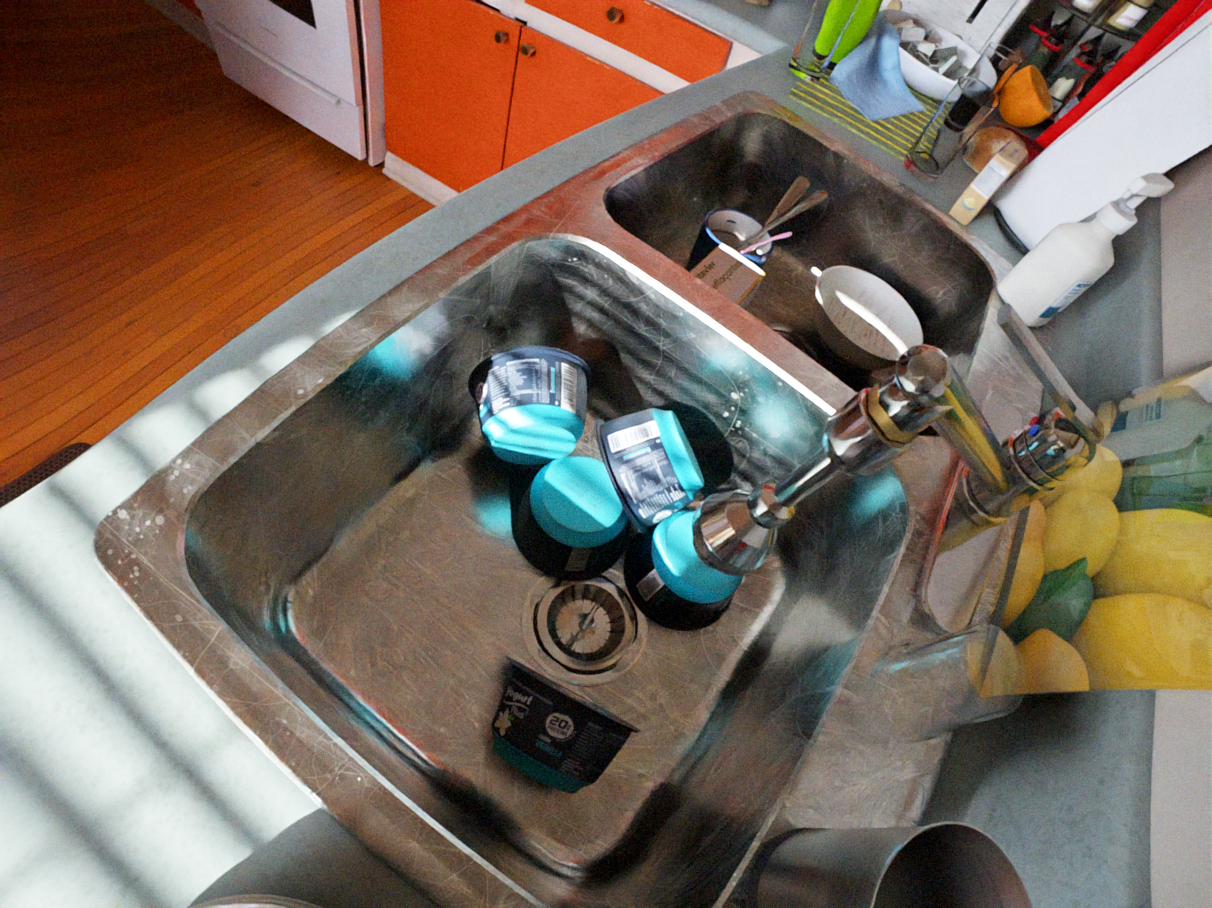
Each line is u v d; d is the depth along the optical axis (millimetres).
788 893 230
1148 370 452
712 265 581
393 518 493
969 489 405
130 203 1397
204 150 1554
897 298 700
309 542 437
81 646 247
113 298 1251
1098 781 263
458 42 1166
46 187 1358
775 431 474
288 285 1386
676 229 708
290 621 429
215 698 252
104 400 1132
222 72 1753
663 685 482
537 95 1169
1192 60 494
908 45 795
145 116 1569
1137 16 815
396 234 415
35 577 255
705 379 482
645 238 643
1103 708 289
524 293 489
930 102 833
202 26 1767
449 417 521
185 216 1418
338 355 355
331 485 420
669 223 675
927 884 231
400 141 1514
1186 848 229
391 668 439
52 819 216
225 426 314
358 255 399
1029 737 327
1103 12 870
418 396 454
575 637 501
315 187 1569
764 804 304
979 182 597
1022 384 515
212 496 308
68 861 211
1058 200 606
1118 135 541
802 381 434
